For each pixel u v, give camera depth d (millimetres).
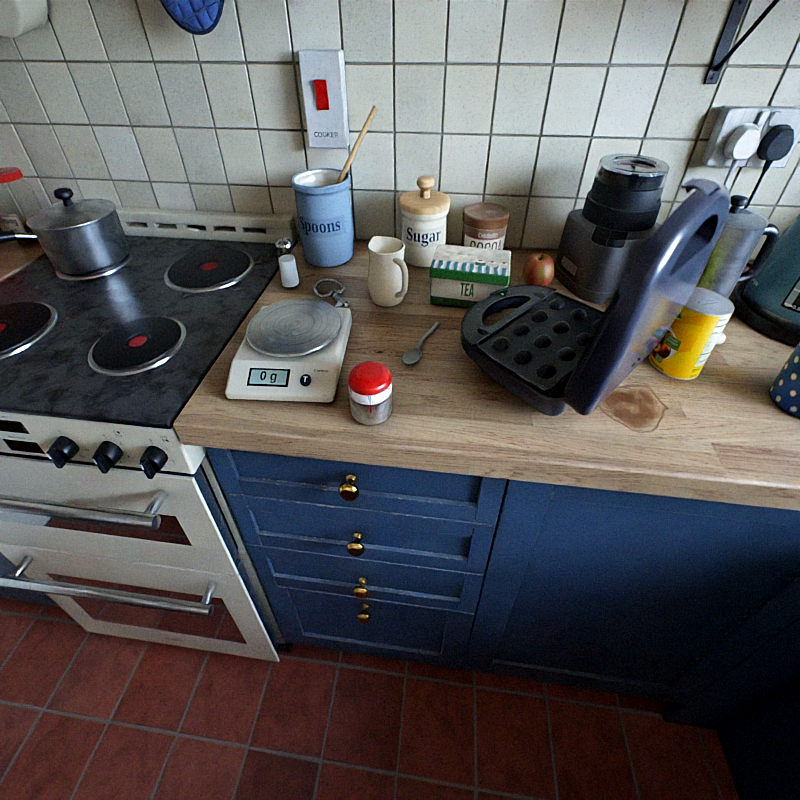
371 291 779
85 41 837
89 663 1214
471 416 582
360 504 696
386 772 1040
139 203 1028
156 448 615
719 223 474
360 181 929
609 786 1017
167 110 897
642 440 548
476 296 763
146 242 1016
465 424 571
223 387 629
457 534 712
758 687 911
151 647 1243
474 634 939
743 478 504
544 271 795
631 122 799
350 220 885
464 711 1127
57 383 641
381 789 1016
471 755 1061
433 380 637
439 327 741
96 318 773
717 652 840
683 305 563
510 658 1012
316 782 1027
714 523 620
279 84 838
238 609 931
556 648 945
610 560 712
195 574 851
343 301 807
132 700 1149
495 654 1009
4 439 659
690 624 804
